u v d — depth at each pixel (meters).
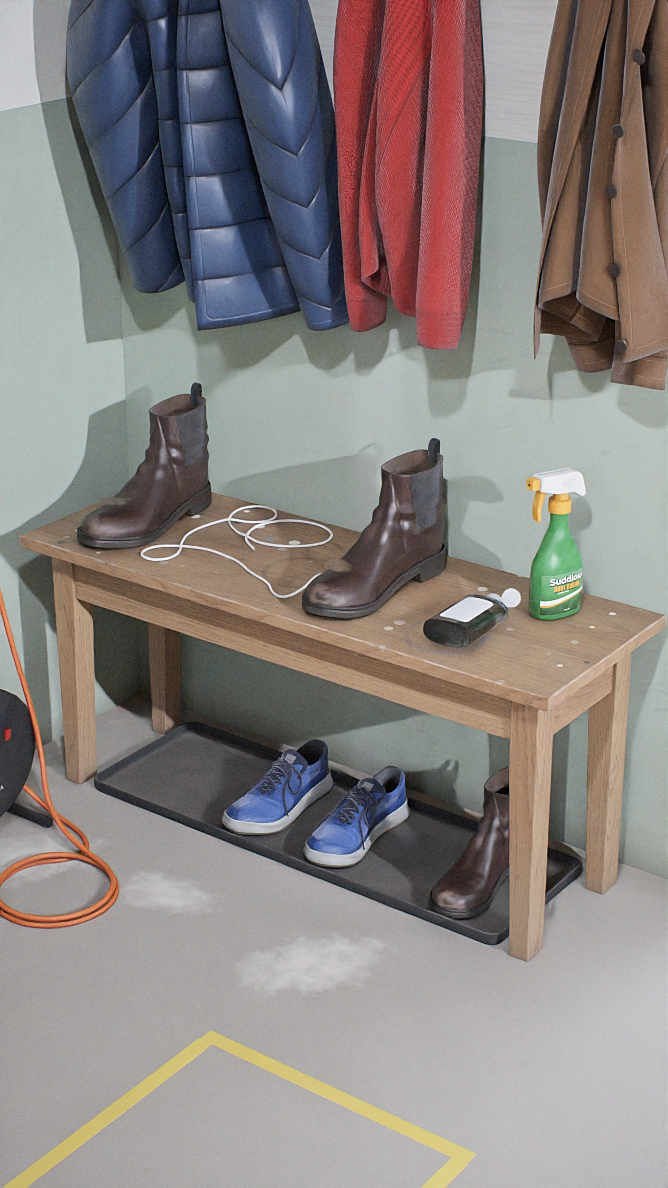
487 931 2.924
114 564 3.059
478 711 2.760
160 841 3.175
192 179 2.906
